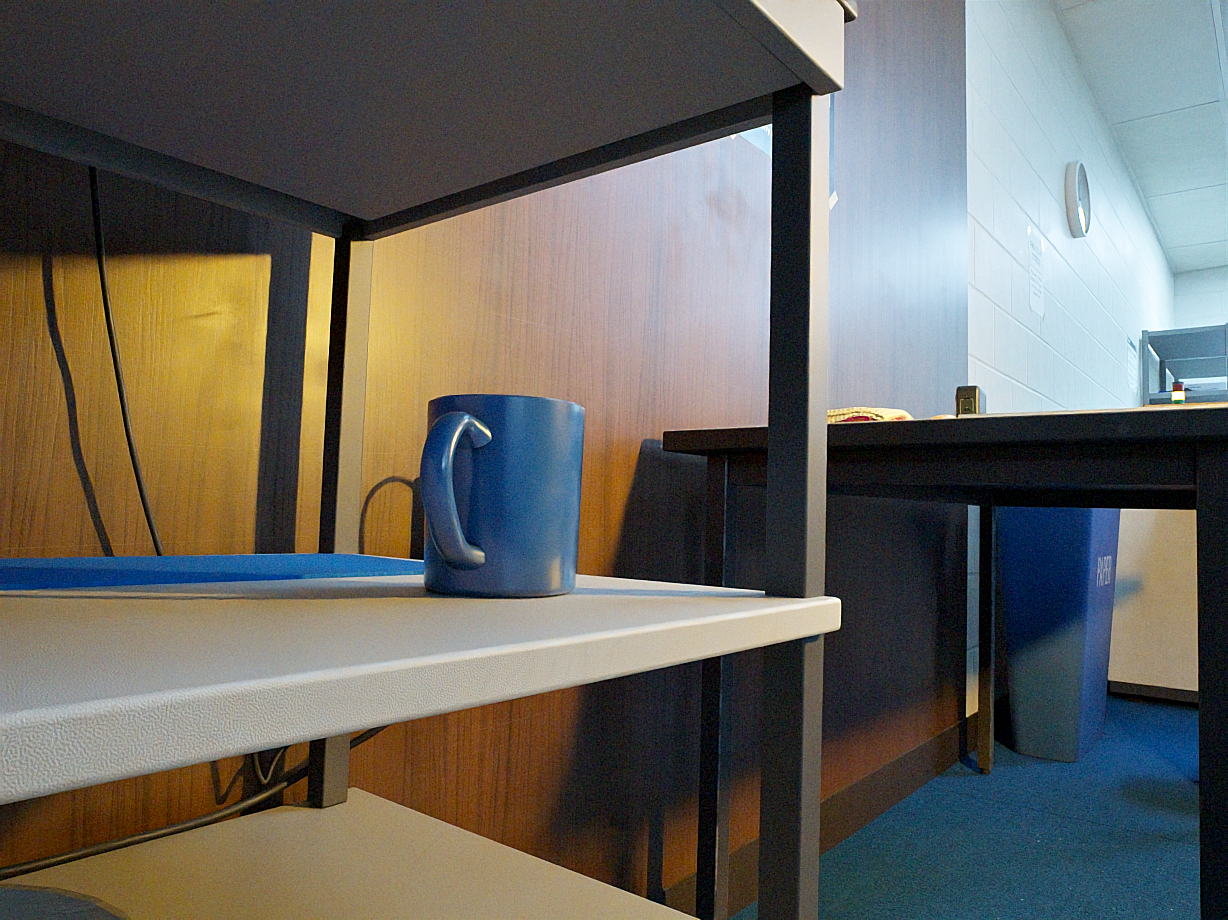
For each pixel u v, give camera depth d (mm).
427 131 535
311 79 472
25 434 599
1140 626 2990
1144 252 5391
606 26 412
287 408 758
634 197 1162
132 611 316
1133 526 3025
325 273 789
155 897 539
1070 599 2214
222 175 661
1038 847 1630
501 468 404
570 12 401
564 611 361
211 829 654
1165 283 6319
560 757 1029
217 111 513
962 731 2237
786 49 424
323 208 730
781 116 475
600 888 573
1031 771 2133
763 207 1445
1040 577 2260
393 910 532
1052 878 1487
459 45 433
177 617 304
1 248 589
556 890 568
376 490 830
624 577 1131
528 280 999
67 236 621
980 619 2129
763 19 398
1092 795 1952
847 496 1692
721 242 1336
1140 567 3003
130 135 550
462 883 574
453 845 640
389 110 507
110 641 248
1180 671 2906
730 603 413
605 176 1114
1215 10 3326
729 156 1361
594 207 1095
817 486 460
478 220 939
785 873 443
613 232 1125
